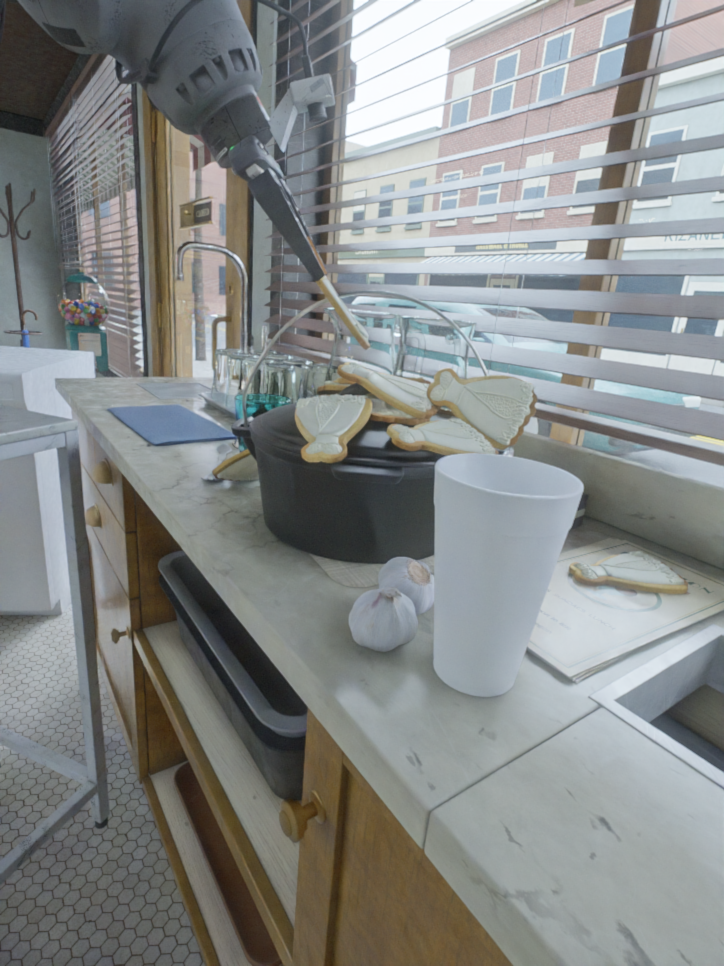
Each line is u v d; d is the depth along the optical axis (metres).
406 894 0.374
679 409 0.684
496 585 0.327
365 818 0.409
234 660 0.765
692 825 0.283
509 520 0.308
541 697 0.369
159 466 0.775
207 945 0.901
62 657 1.726
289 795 0.731
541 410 0.808
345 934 0.459
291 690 0.900
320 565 0.523
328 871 0.454
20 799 1.246
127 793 1.284
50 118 4.255
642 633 0.448
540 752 0.322
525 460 0.381
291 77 1.369
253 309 1.707
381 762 0.310
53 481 1.829
